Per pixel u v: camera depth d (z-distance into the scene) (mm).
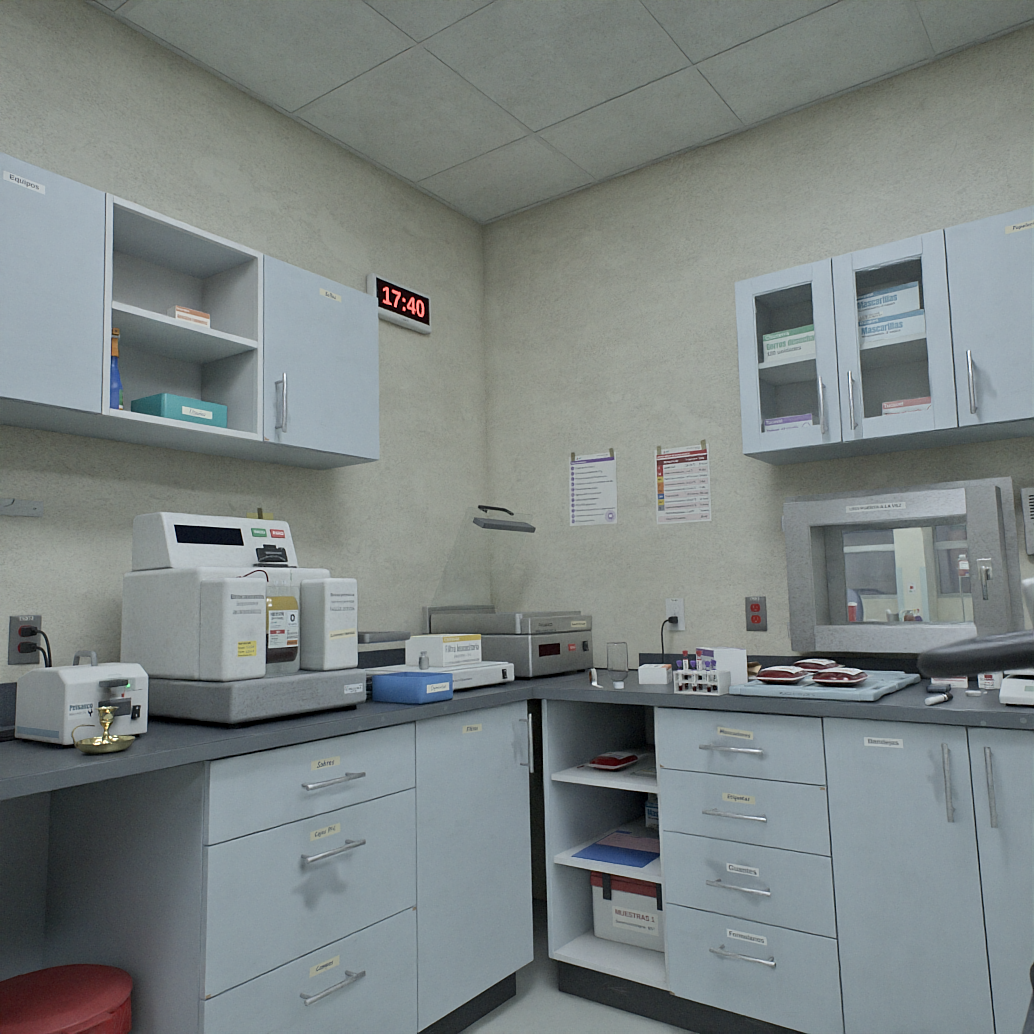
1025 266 2234
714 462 3023
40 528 2128
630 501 3212
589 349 3368
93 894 1909
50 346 1906
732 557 2959
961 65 2642
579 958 2471
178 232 2224
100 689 1704
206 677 1889
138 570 2106
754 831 2170
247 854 1753
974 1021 1865
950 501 2463
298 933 1841
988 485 2512
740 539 2947
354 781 2000
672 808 2305
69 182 1973
